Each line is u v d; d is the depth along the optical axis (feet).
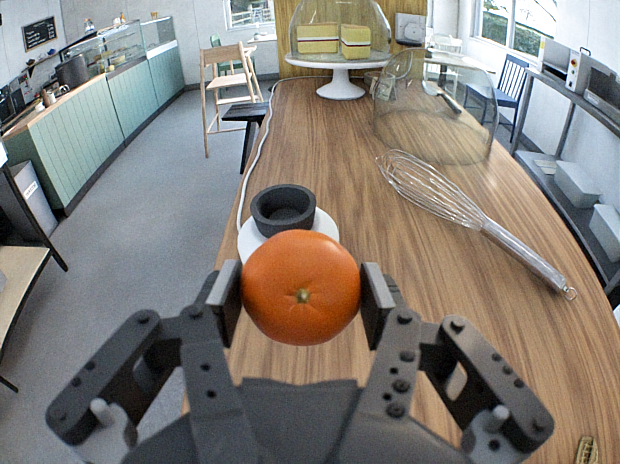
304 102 2.245
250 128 6.234
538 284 0.881
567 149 5.810
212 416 0.172
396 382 0.209
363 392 0.202
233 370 0.761
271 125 1.931
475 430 0.188
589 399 0.503
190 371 0.212
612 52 2.961
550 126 6.413
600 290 0.794
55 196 5.827
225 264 0.422
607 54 3.170
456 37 11.267
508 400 0.188
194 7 10.578
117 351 0.235
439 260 1.015
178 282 4.699
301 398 0.218
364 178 1.409
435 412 0.630
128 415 0.217
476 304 0.863
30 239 5.650
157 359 0.290
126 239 5.546
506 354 0.715
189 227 5.711
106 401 0.191
